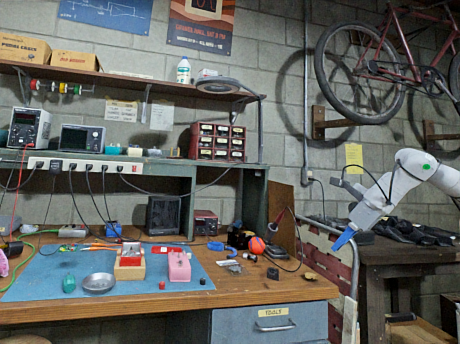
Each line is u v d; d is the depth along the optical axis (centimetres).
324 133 165.1
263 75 161.6
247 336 75.9
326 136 167.8
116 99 137.0
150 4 148.4
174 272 77.3
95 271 79.6
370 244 112.3
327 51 176.4
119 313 65.4
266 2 169.0
